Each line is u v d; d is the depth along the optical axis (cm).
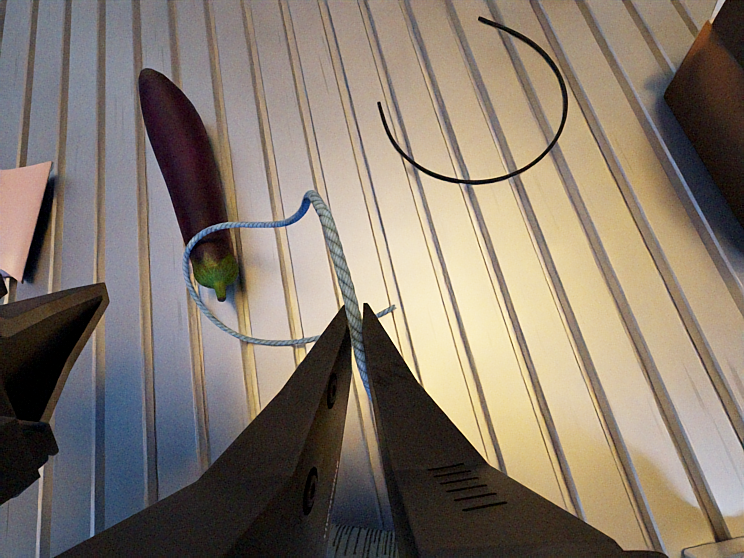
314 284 28.9
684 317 26.6
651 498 22.9
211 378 27.5
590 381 26.2
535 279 27.5
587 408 24.7
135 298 29.9
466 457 6.0
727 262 26.6
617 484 23.3
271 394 26.8
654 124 30.2
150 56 37.4
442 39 34.7
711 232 27.3
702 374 24.7
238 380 27.3
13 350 12.0
